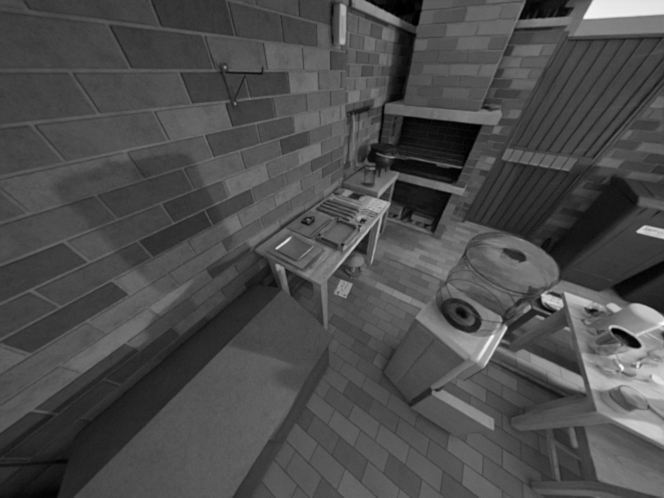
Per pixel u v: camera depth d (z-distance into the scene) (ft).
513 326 5.672
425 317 3.016
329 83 4.666
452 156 8.659
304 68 3.925
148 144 2.440
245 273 4.636
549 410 3.694
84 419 2.955
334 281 7.410
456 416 3.645
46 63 1.700
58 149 1.906
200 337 3.716
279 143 4.107
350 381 5.050
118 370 3.084
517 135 7.523
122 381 3.196
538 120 7.030
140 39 2.078
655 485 2.882
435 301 3.225
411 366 3.905
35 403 2.426
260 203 4.244
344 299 6.839
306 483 3.801
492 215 9.529
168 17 2.185
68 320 2.402
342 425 4.426
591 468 3.043
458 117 6.439
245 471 2.614
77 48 1.796
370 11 4.807
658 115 5.714
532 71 6.438
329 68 4.490
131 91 2.157
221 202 3.509
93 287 2.483
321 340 3.817
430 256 8.474
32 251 2.007
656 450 3.150
